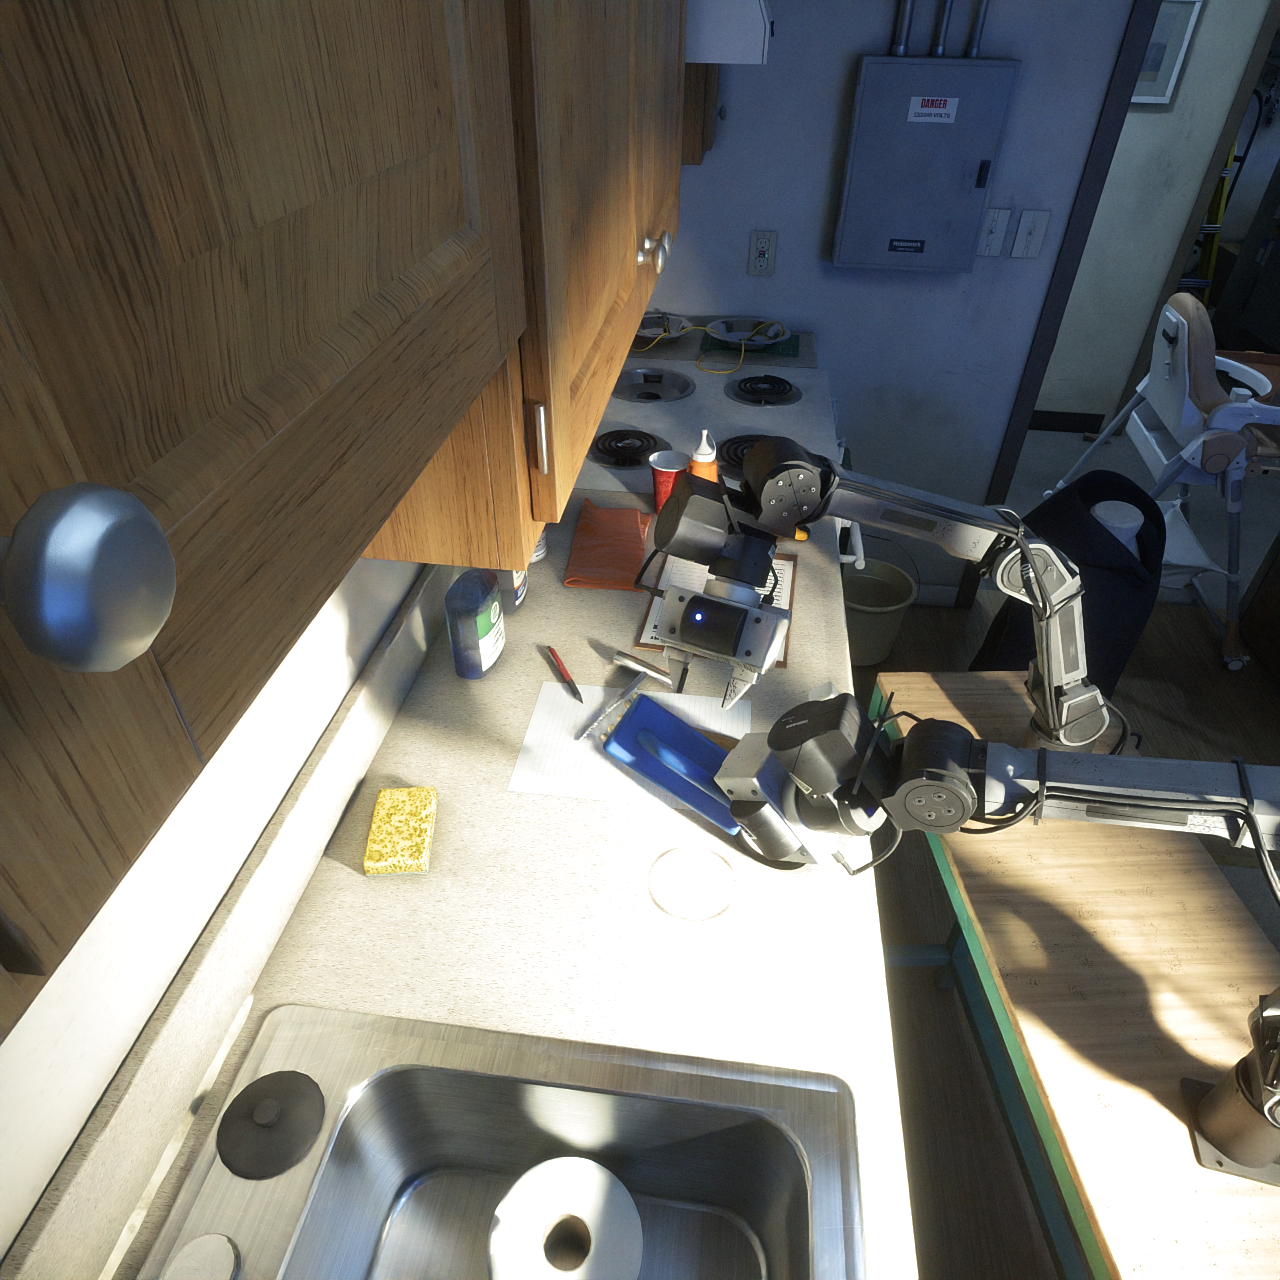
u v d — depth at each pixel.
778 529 0.799
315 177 0.232
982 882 0.991
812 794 0.680
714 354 2.293
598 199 0.647
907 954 1.740
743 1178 0.813
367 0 0.253
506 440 0.538
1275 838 0.556
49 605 0.121
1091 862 1.017
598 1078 0.768
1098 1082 0.811
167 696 0.187
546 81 0.461
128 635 0.132
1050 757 0.622
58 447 0.151
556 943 0.879
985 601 2.996
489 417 0.530
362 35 0.252
